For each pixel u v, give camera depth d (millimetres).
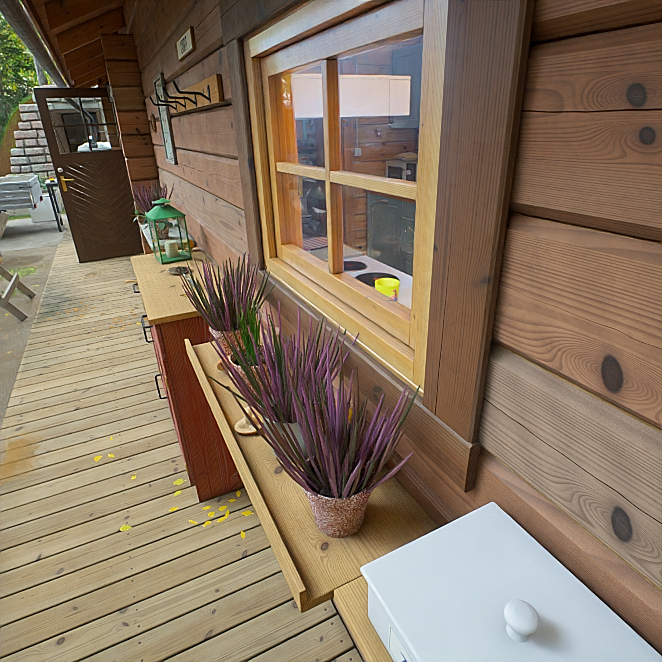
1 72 24391
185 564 1655
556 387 482
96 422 2487
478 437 612
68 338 3518
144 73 2958
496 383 557
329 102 848
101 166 5305
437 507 754
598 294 408
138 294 4412
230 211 1607
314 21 767
